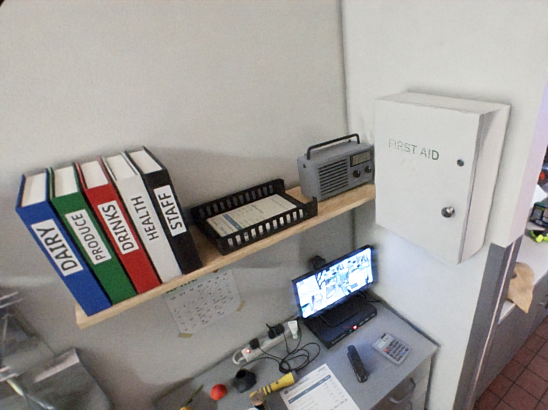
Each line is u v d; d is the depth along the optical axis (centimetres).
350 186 123.9
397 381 127.0
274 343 144.0
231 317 134.3
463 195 86.2
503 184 92.0
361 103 124.5
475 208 90.7
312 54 113.4
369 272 152.2
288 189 128.8
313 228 145.7
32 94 71.8
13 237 79.1
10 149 72.8
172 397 125.3
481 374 145.6
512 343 168.2
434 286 132.3
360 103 124.9
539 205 186.0
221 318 131.2
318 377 130.1
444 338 140.1
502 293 116.4
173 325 118.1
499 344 148.4
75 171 73.9
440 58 92.1
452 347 138.2
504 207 94.5
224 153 106.6
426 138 88.5
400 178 102.4
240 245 93.4
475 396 156.0
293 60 109.7
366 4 104.6
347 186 122.9
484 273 109.4
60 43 71.7
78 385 98.8
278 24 101.8
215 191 109.5
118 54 79.3
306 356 139.1
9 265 80.5
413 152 94.1
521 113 80.9
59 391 95.7
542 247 171.6
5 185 74.5
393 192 107.5
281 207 112.2
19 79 69.4
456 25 84.9
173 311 115.8
